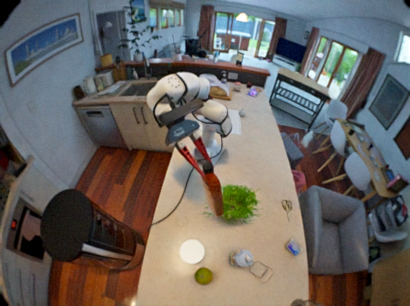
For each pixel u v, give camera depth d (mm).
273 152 1079
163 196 801
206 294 516
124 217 1516
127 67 1610
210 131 849
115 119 1637
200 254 549
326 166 2252
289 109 2988
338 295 980
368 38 1678
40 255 770
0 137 429
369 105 2293
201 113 611
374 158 1437
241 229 720
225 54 6277
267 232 714
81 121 1660
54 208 589
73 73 1275
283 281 553
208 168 419
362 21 1571
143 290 493
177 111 347
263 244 674
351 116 2814
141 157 2073
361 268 682
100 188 1695
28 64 547
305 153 2400
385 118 1840
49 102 1039
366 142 1650
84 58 1362
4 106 403
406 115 1239
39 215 904
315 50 4317
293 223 747
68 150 1491
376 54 1592
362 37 1873
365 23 1506
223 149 1043
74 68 1260
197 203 794
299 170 2147
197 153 961
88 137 1864
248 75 1724
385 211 989
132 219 1516
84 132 1761
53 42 744
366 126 2455
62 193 658
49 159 1177
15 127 612
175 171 911
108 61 1607
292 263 608
